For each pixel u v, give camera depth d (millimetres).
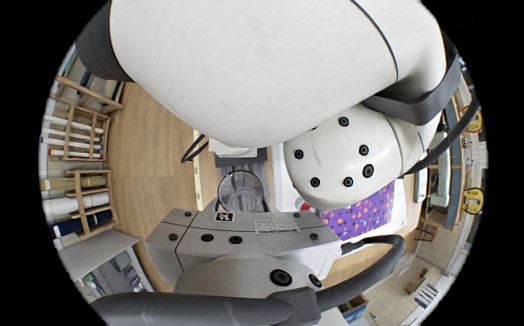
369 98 51
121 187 1061
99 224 747
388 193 531
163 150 1098
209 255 60
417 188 514
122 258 739
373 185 64
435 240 772
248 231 87
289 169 91
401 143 52
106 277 478
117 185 1057
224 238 76
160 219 1081
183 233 73
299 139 82
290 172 90
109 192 999
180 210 101
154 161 1091
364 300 785
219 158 459
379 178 62
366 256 522
